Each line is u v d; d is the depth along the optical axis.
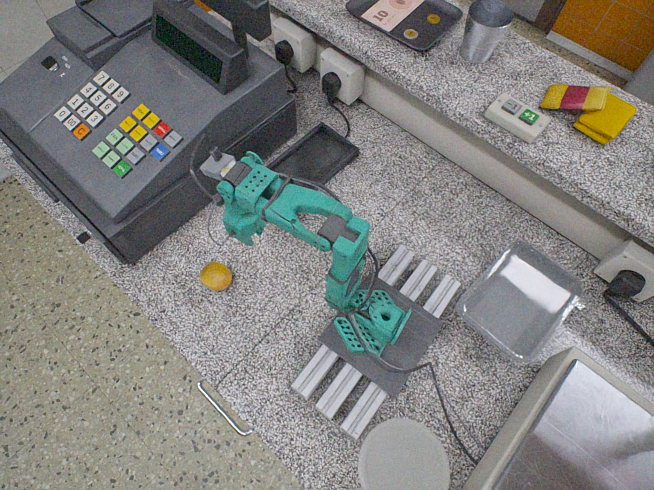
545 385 0.607
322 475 0.621
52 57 0.754
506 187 0.831
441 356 0.703
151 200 0.704
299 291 0.749
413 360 0.663
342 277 0.515
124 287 0.745
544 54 0.785
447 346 0.711
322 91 0.911
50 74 0.767
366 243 0.520
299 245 0.790
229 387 0.673
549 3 2.362
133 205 0.681
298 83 0.980
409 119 0.892
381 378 0.650
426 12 0.826
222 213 0.818
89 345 1.606
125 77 0.743
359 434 0.619
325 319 0.727
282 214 0.495
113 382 1.548
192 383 1.553
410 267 0.775
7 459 1.430
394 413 0.661
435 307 0.715
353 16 0.822
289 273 0.764
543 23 2.453
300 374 0.655
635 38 2.194
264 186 0.502
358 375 0.657
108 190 0.678
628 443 0.549
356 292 0.632
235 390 0.671
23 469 1.418
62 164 0.705
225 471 1.427
